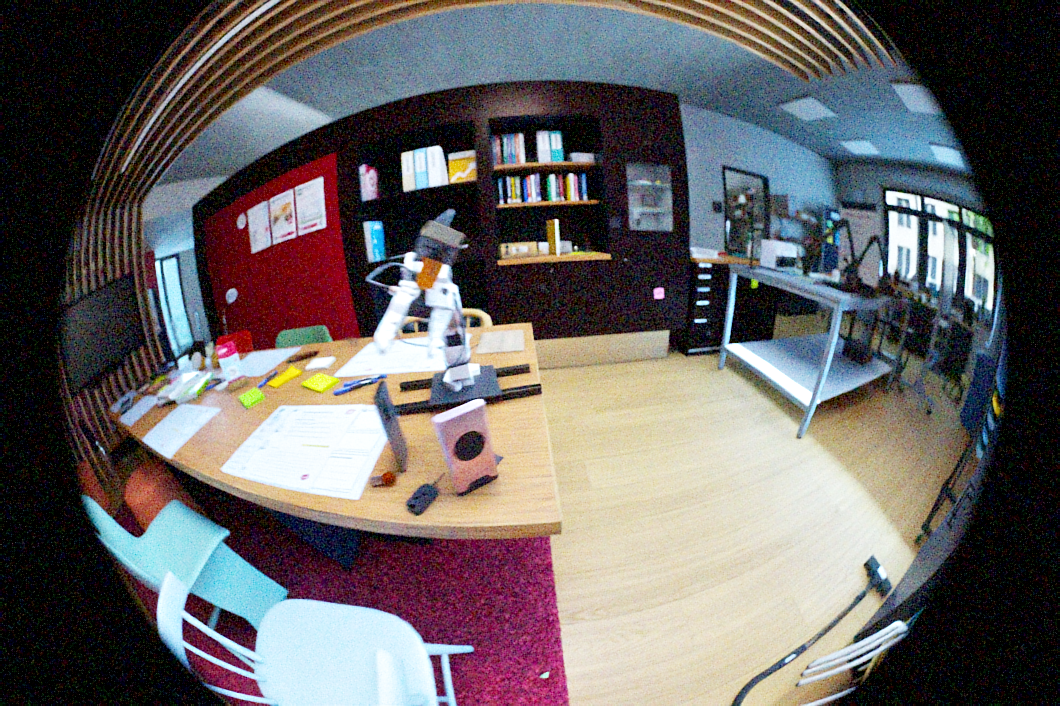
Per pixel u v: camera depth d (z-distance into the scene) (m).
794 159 2.788
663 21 1.087
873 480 0.714
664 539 0.931
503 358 0.877
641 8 0.851
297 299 2.001
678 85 2.167
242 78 0.639
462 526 0.351
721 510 0.990
